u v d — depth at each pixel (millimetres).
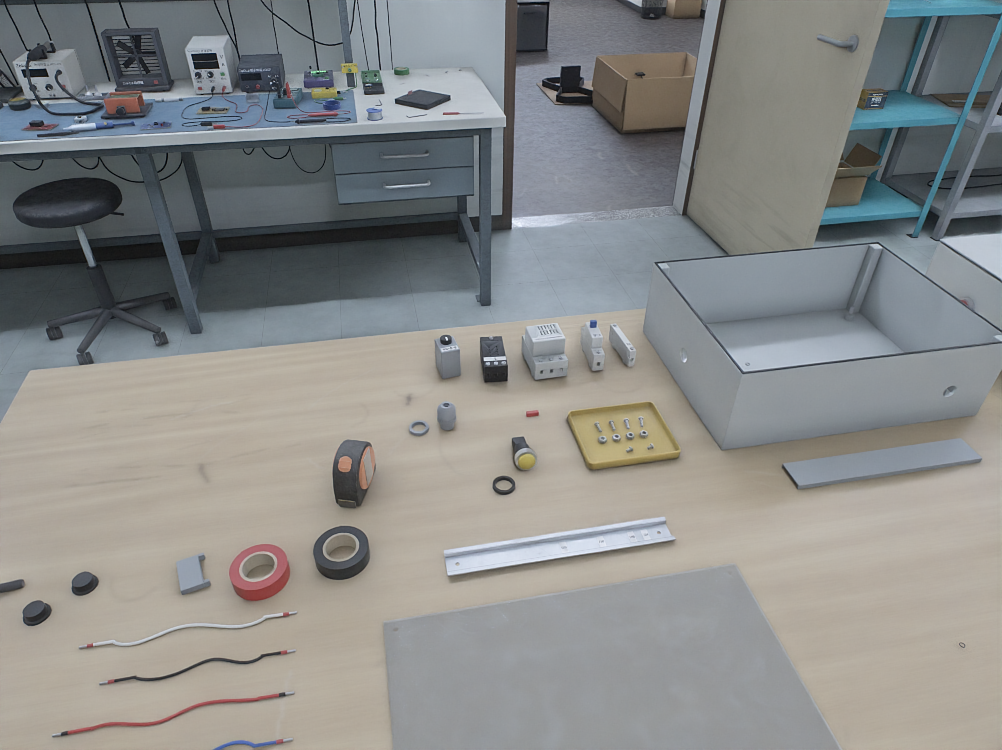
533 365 1061
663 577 785
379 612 746
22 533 827
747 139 2983
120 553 805
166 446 949
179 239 3059
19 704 664
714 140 3240
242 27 2719
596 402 1032
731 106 3068
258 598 755
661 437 967
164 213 2395
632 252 3272
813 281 1189
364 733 645
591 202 3727
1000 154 3771
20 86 2559
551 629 732
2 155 2190
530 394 1045
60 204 2299
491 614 746
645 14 7850
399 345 1145
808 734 647
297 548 813
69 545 814
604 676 691
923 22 3205
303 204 3186
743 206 3079
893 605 759
